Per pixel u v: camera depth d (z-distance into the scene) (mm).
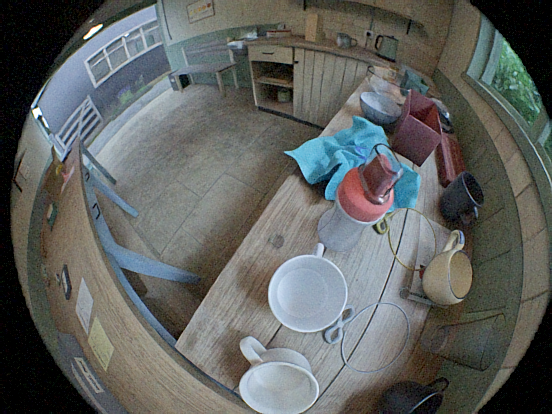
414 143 325
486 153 261
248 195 1312
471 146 352
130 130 1950
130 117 2212
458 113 454
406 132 320
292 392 155
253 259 269
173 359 181
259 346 193
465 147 394
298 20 1021
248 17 1112
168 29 1327
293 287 244
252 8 979
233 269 261
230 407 144
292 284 246
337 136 383
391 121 382
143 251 858
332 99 1236
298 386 166
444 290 165
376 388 157
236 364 190
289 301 235
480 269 204
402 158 372
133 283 662
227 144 1581
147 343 184
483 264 200
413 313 217
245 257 270
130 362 149
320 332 217
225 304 236
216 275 1046
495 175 216
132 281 668
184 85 2395
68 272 204
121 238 887
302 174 342
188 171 1438
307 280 249
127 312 205
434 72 807
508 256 124
